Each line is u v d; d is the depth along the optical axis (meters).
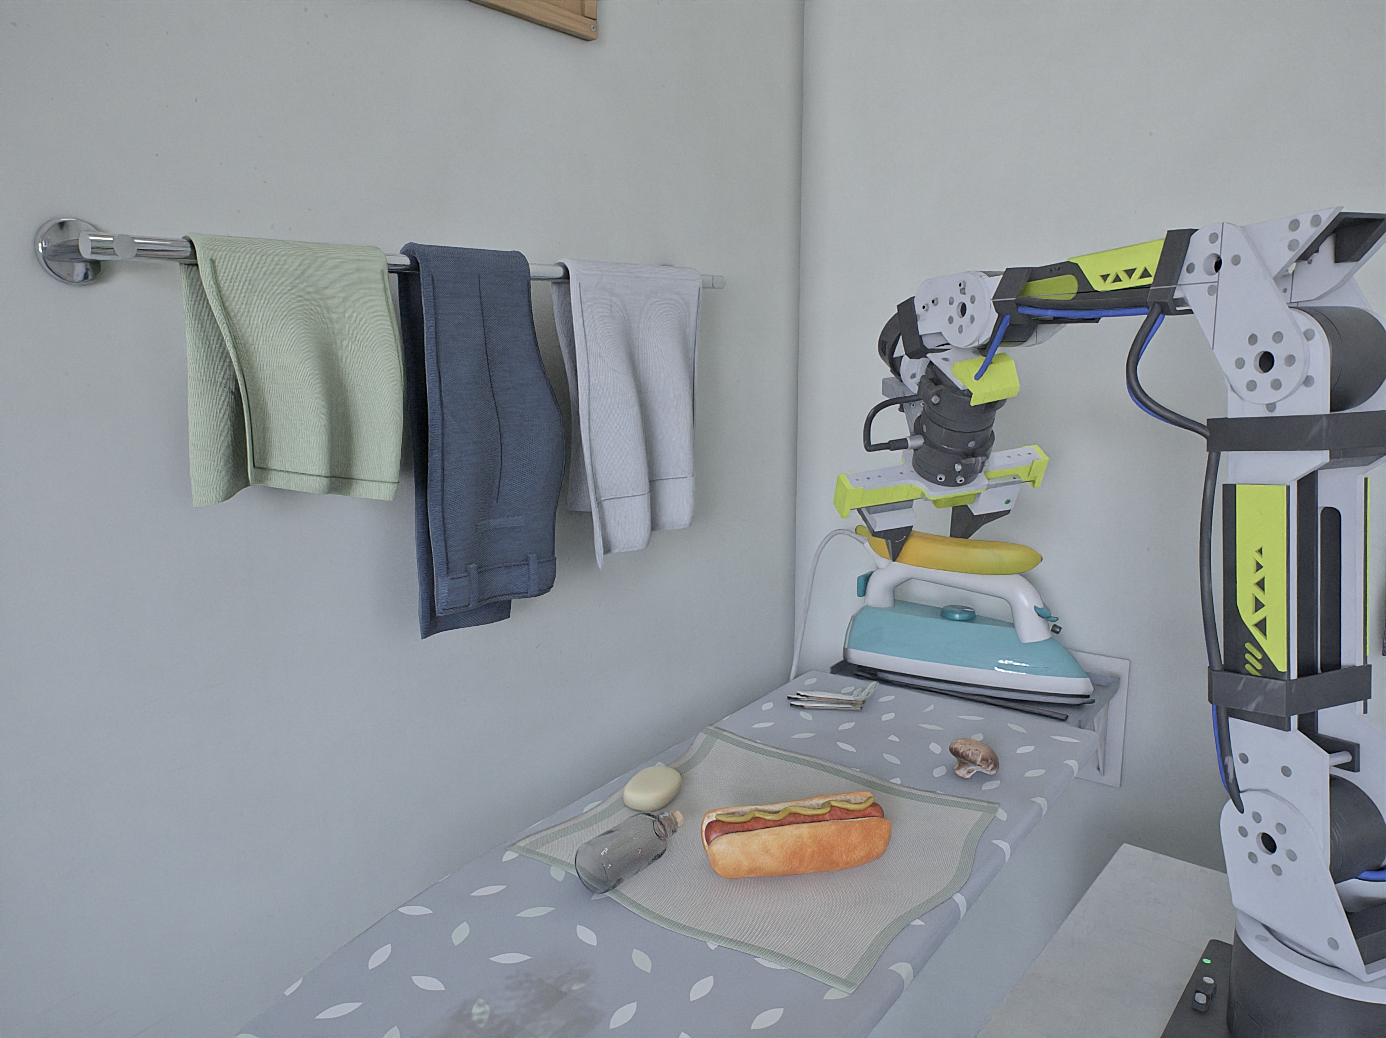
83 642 0.716
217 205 0.760
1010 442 1.314
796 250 1.440
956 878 0.788
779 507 1.479
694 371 1.132
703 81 1.223
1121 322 1.214
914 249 1.349
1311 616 0.582
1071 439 1.269
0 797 0.685
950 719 1.107
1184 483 1.201
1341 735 0.575
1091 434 1.254
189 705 0.783
